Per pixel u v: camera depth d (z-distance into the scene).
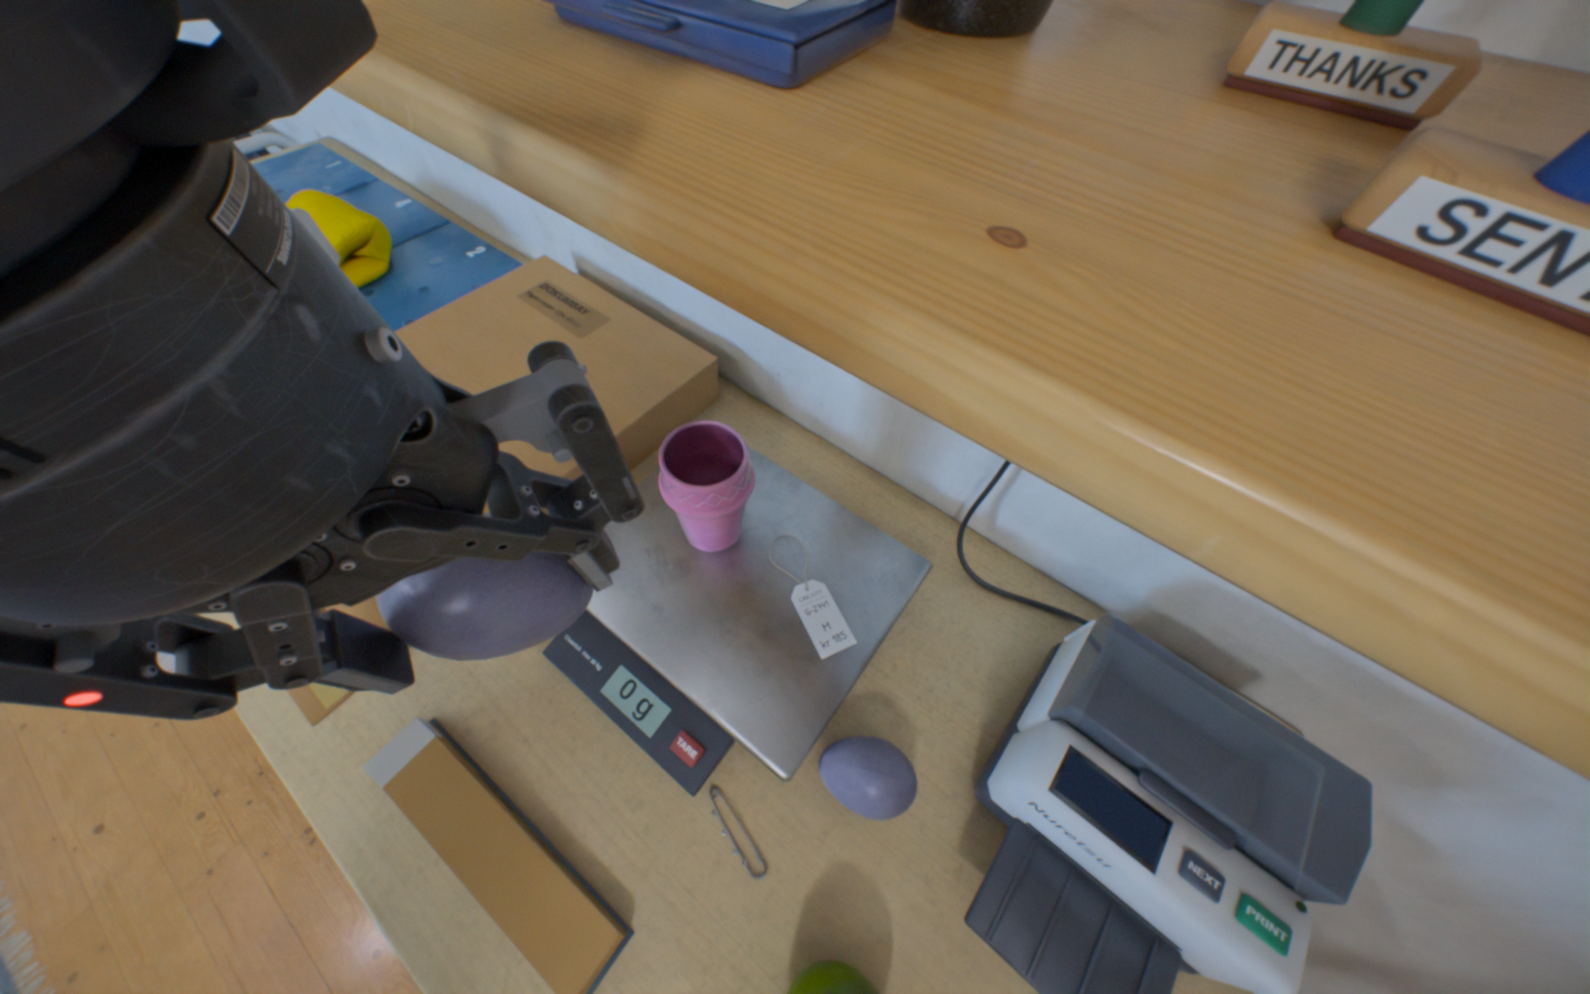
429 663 0.478
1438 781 0.420
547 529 0.151
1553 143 0.153
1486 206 0.100
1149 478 0.088
